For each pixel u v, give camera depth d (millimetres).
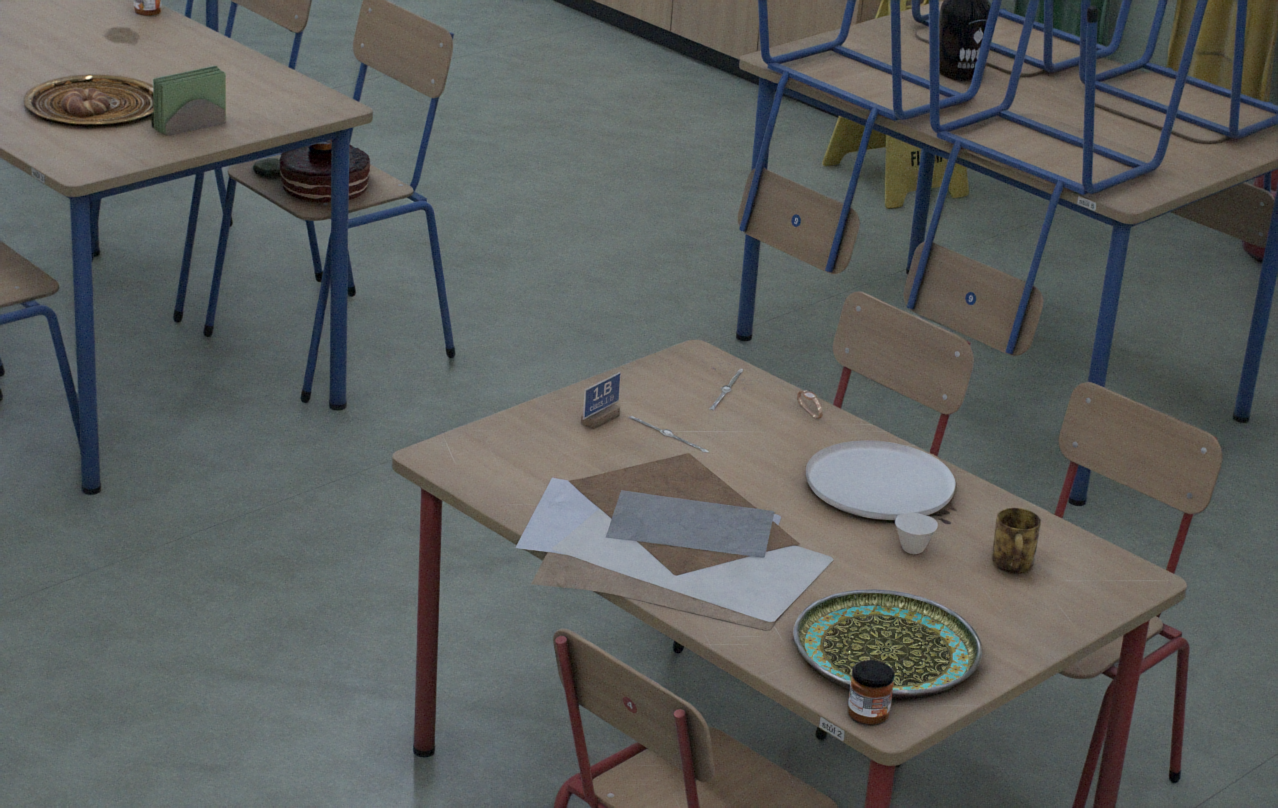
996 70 6248
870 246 7133
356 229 6987
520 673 5091
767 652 4045
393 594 5322
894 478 4570
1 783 4648
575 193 7325
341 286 5890
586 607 5330
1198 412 6348
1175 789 4893
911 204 7430
